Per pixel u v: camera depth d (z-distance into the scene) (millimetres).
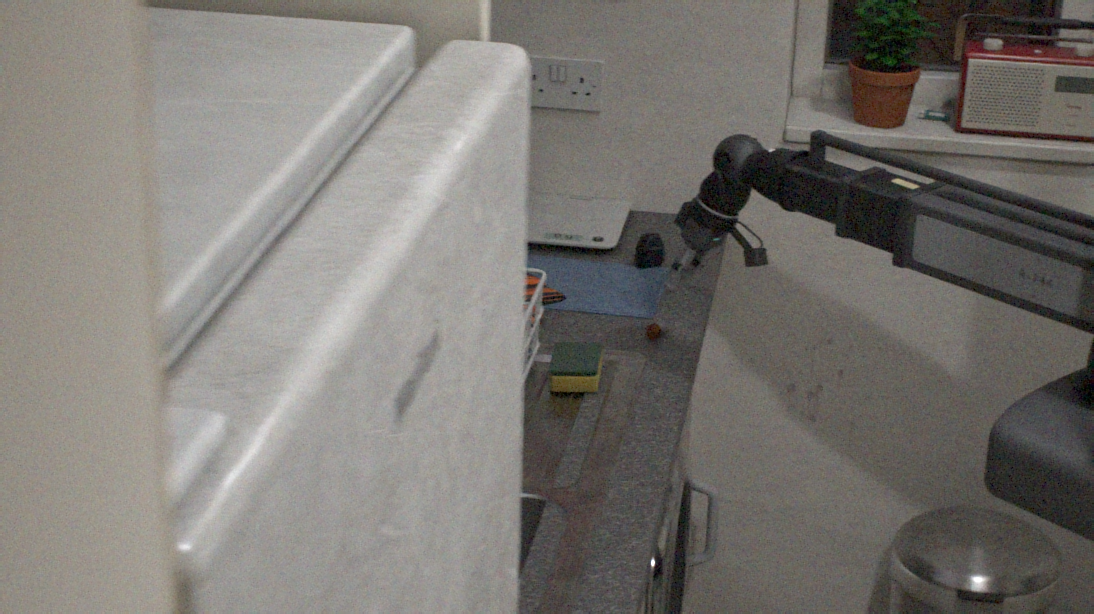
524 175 1052
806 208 2537
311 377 661
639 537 2246
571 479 2370
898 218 2408
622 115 3187
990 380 3262
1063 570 3374
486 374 988
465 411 939
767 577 3470
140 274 368
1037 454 2133
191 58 977
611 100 3180
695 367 2726
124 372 364
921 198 2391
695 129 3177
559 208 3189
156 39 1007
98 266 347
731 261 3254
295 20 1049
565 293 2900
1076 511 2109
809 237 3216
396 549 809
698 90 3151
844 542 3420
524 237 1070
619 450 2441
